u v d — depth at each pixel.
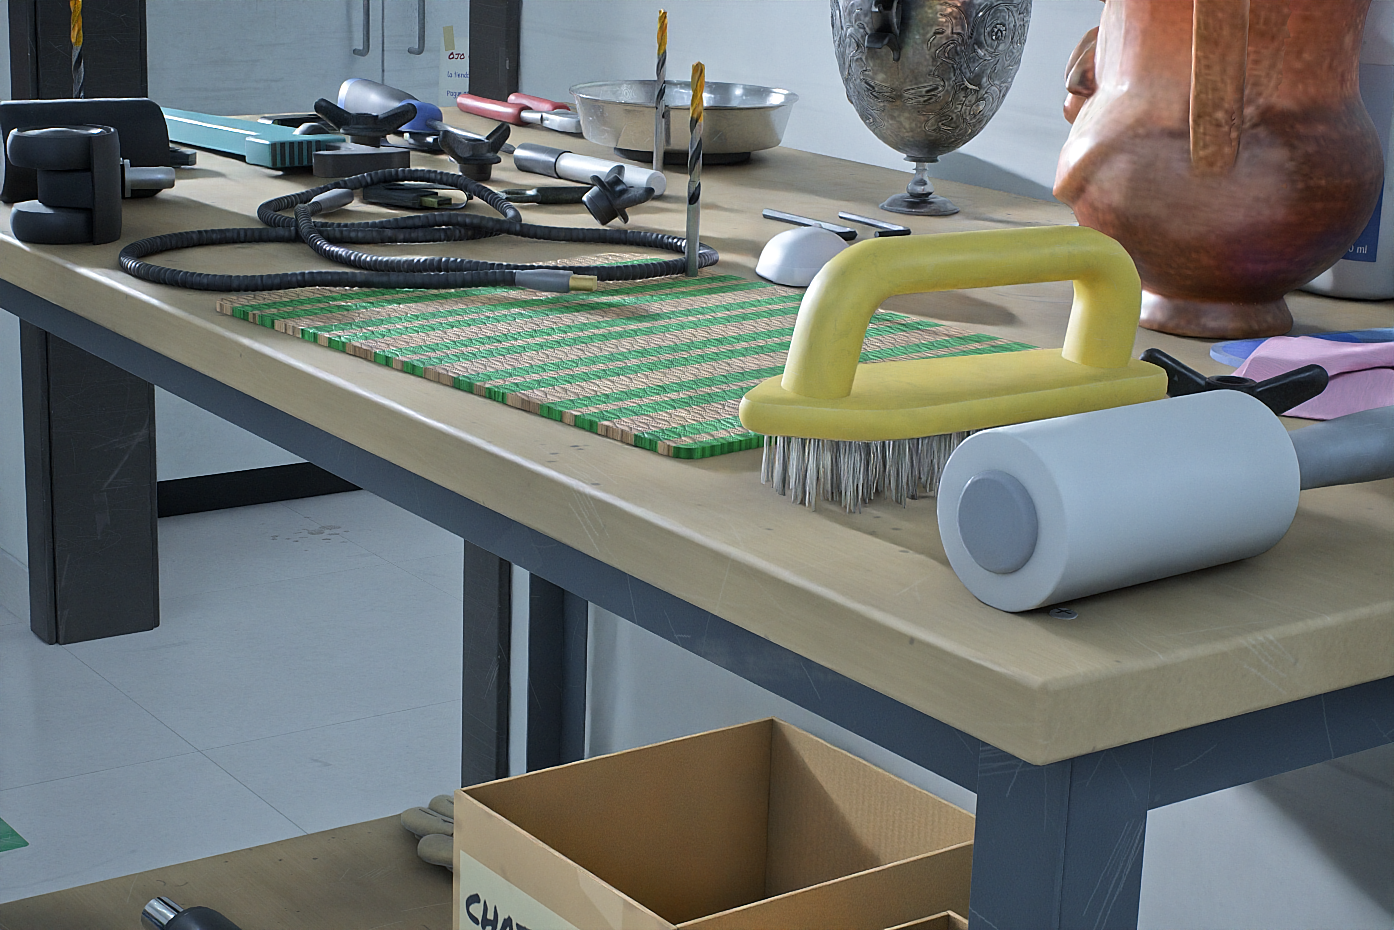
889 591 0.706
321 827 2.518
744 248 1.268
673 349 0.999
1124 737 0.656
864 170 1.572
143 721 2.792
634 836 1.658
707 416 0.889
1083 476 0.674
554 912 1.481
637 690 1.954
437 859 1.807
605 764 1.629
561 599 1.976
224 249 1.213
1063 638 0.670
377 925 1.733
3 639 3.047
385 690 2.917
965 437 0.838
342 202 1.330
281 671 2.969
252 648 3.046
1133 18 1.052
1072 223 1.387
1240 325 1.076
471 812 1.548
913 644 0.675
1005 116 1.524
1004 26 1.351
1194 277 1.060
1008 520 0.679
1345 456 0.762
